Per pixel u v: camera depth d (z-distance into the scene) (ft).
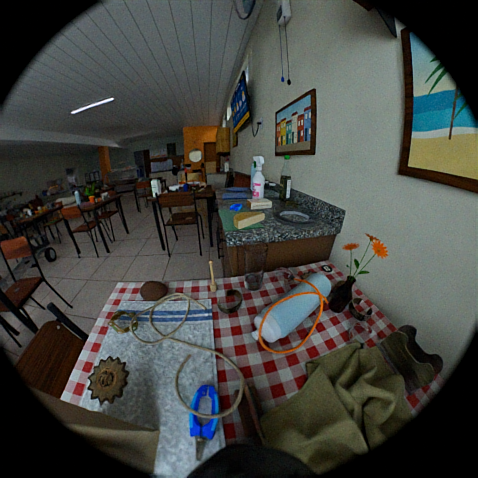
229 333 0.958
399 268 0.905
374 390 0.337
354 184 1.423
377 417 0.244
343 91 1.170
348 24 0.623
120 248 6.375
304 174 2.431
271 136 3.520
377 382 0.398
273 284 1.429
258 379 0.638
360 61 0.779
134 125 13.098
